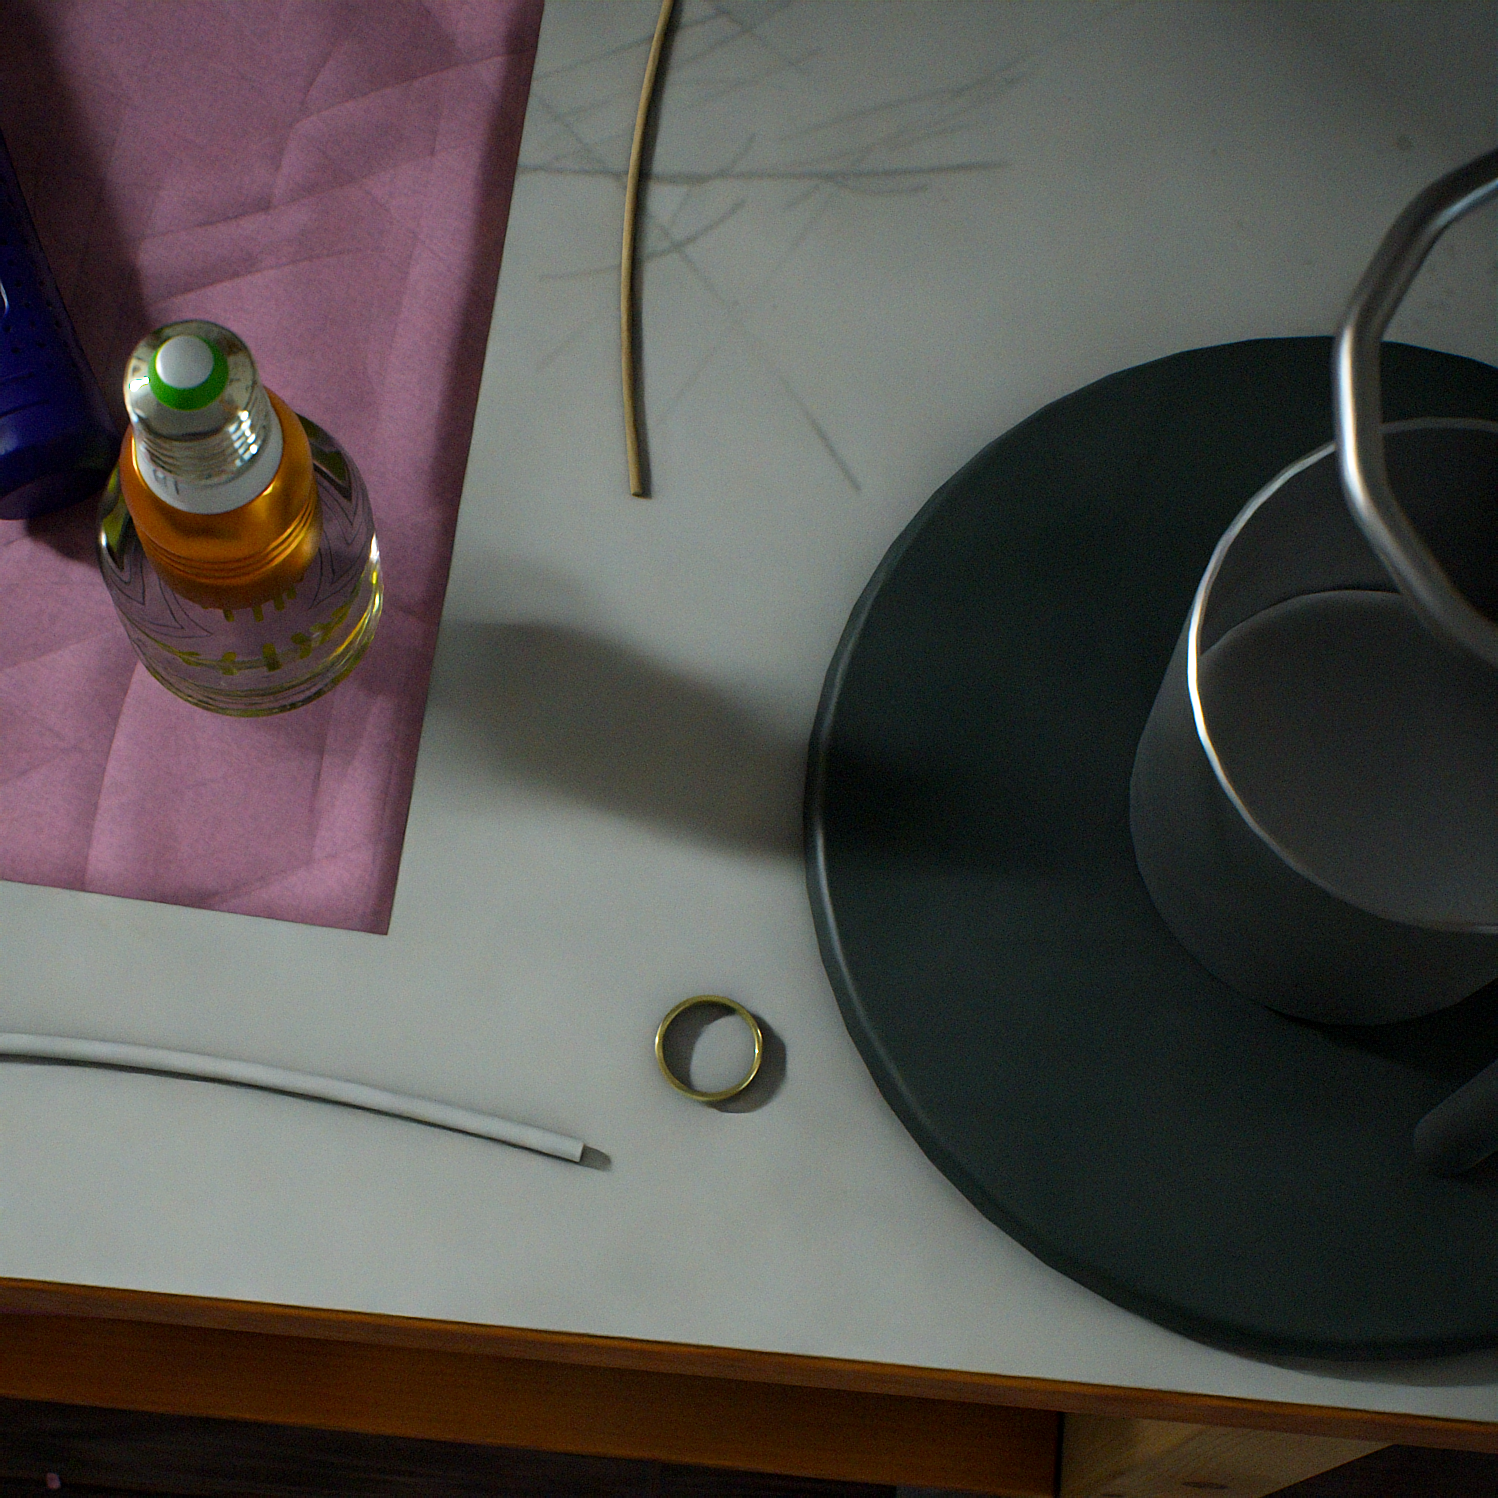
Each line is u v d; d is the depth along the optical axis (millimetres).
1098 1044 646
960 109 709
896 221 703
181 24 718
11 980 666
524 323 699
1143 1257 636
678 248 703
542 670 680
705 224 704
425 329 699
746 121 710
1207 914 617
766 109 710
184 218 706
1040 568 671
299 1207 654
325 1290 649
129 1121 659
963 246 702
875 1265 649
